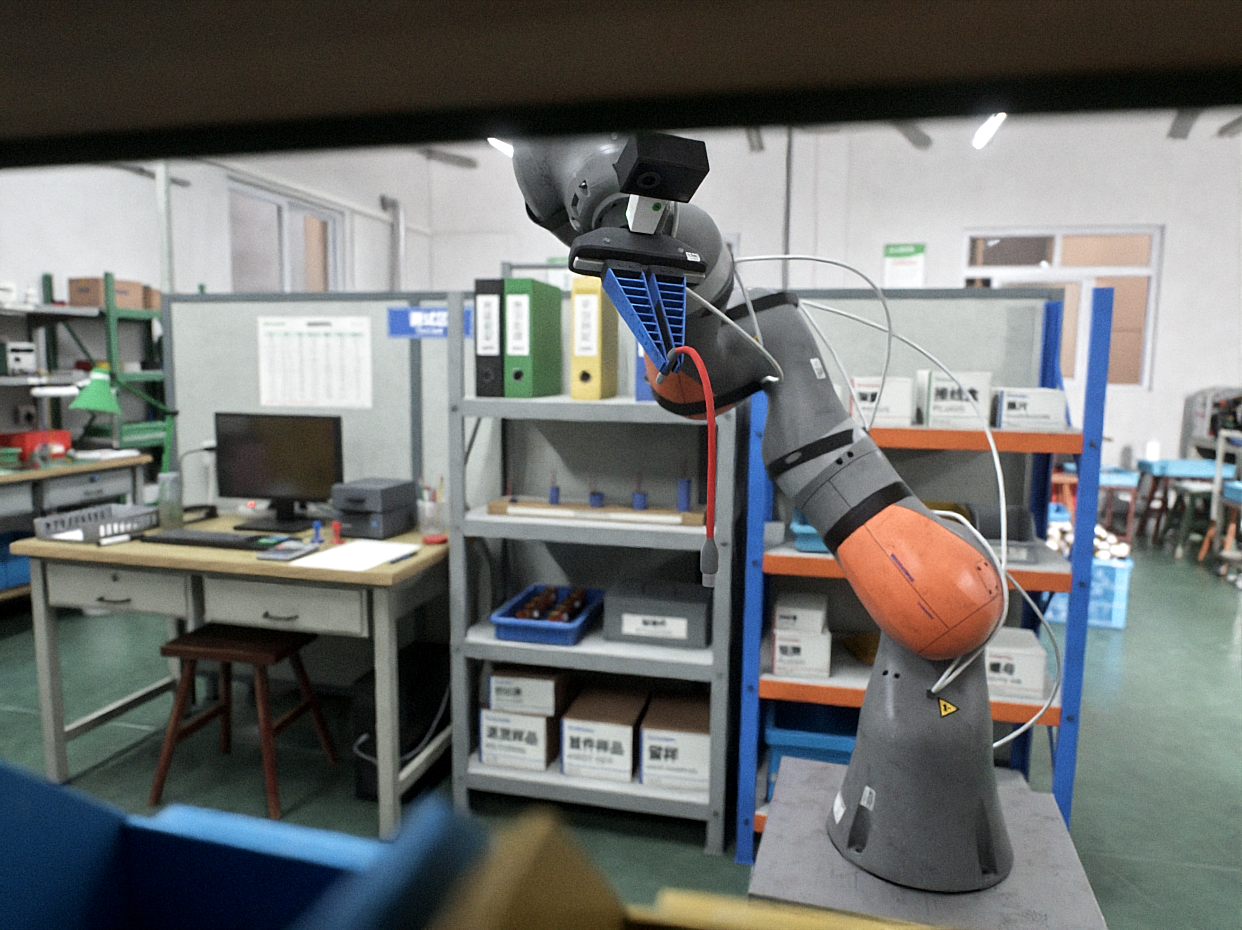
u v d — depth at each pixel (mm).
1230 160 6938
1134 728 2922
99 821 214
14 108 195
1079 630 1865
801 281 7692
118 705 2628
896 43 150
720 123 182
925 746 1024
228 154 210
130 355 4905
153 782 2335
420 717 2404
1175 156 7028
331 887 206
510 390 2185
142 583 2242
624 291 703
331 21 144
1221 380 7139
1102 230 7273
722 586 2061
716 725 2105
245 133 208
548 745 2304
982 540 1026
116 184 4751
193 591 2222
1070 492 6349
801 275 7686
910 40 149
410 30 148
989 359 2260
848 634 2393
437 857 120
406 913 111
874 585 1000
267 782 2278
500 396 2193
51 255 4362
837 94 176
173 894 219
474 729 2665
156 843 219
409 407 2667
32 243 4251
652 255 730
